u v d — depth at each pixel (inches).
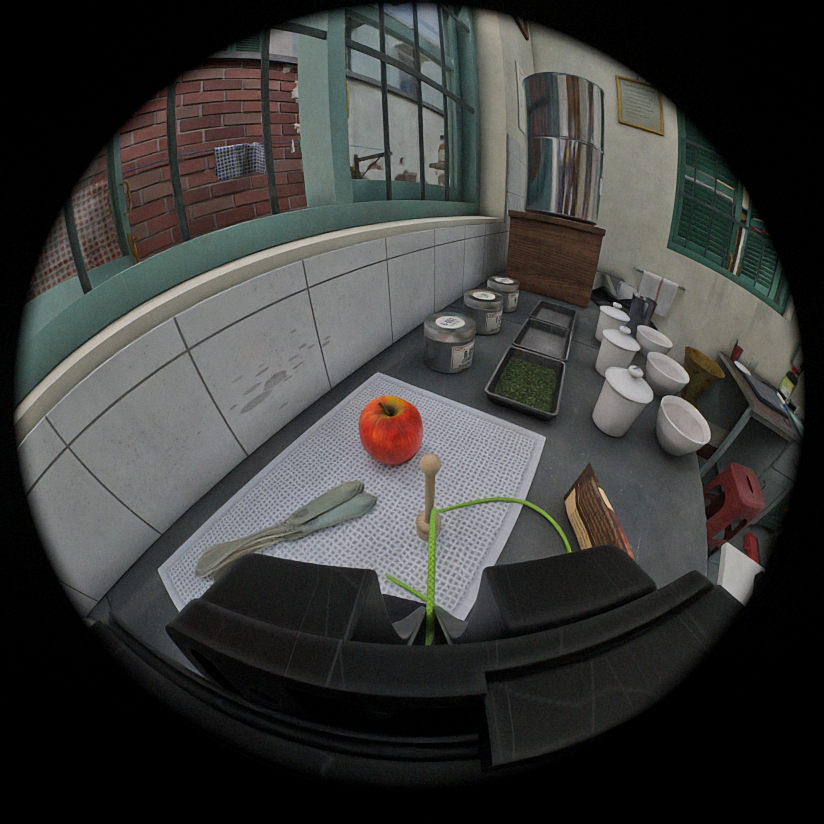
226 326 8.43
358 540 8.30
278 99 30.82
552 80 10.91
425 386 14.83
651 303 17.34
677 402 10.36
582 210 19.67
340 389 14.90
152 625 4.38
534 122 16.03
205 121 22.88
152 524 7.03
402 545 8.14
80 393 4.03
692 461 9.12
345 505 9.12
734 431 23.56
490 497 9.40
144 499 6.69
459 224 20.91
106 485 5.14
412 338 19.15
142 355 5.87
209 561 6.34
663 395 12.90
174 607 5.33
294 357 11.87
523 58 16.95
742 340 26.54
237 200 39.59
